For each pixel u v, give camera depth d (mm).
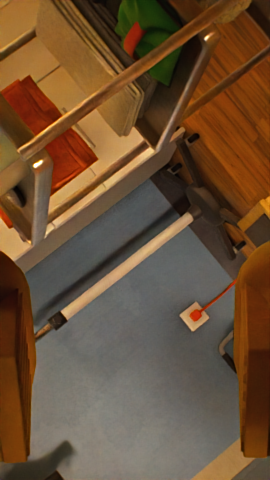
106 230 3997
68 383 3869
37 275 3933
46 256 3951
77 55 1965
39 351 3879
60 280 3940
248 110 3047
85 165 2221
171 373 3921
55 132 1500
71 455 3820
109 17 1926
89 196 3530
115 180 3551
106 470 3825
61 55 2061
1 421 232
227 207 3814
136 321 3944
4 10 3620
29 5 3635
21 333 236
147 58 1537
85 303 3568
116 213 4015
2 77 3574
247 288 243
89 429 3846
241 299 247
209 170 3707
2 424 232
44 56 3606
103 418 3860
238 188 3574
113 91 1524
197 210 3662
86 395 3869
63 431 3834
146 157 3579
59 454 3816
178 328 3957
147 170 3838
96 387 3879
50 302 3919
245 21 2676
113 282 3597
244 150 3288
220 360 3953
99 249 3980
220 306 3993
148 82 1911
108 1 1906
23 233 2104
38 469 3797
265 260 242
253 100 2968
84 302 3564
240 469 3883
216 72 3060
